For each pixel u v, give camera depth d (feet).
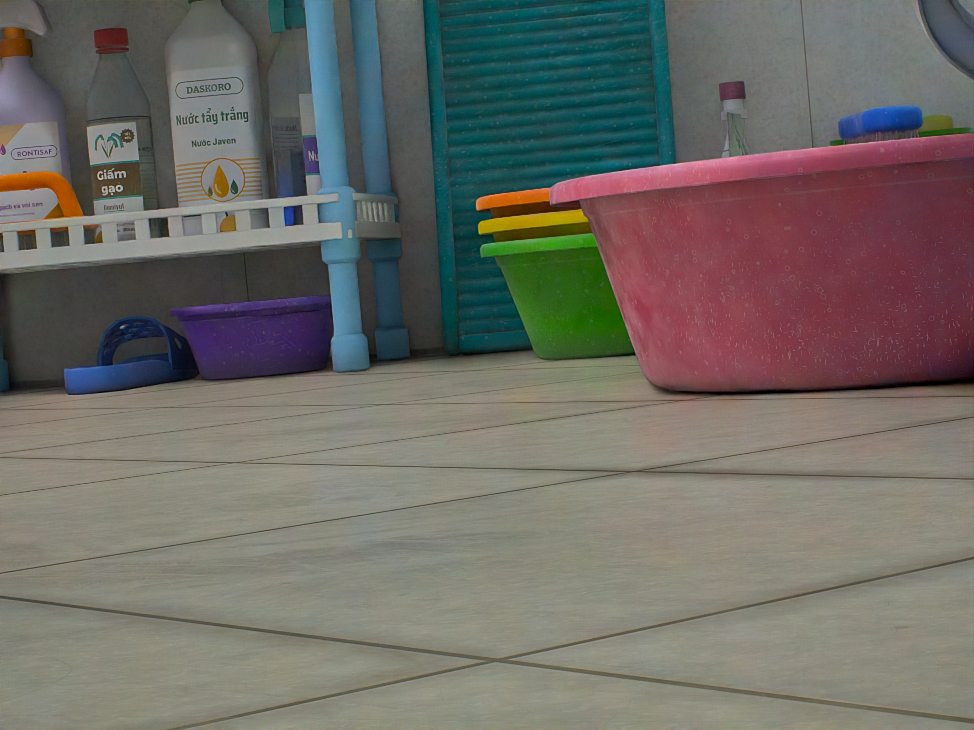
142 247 7.358
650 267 4.486
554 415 4.351
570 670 1.615
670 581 2.011
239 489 3.331
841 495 2.568
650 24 7.841
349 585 2.171
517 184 7.852
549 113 7.869
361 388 6.129
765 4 7.964
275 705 1.580
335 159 7.286
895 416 3.613
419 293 8.166
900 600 1.796
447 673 1.647
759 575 2.000
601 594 1.969
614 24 7.877
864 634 1.657
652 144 7.805
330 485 3.265
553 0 7.911
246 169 7.897
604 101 7.841
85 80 8.281
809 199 4.180
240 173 7.892
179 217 7.339
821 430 3.470
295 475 3.491
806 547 2.156
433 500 2.918
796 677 1.516
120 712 1.606
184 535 2.757
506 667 1.650
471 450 3.678
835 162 4.079
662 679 1.551
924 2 3.606
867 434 3.329
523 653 1.704
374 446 3.954
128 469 3.920
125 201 7.961
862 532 2.230
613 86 7.842
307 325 7.576
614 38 7.872
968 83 7.890
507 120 7.880
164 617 2.064
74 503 3.339
